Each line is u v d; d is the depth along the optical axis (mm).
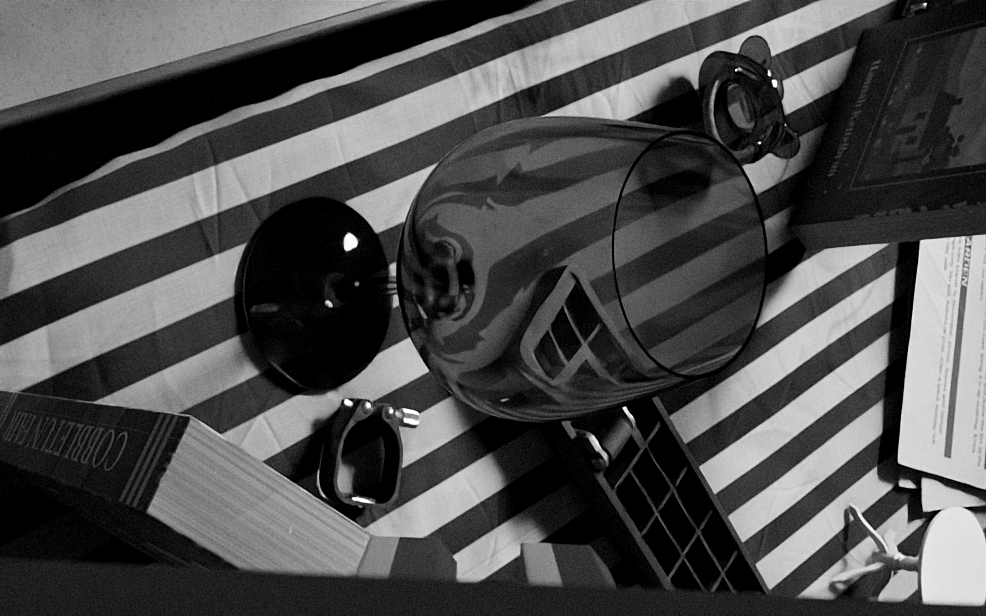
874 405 702
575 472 563
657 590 59
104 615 53
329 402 505
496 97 556
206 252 476
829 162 664
